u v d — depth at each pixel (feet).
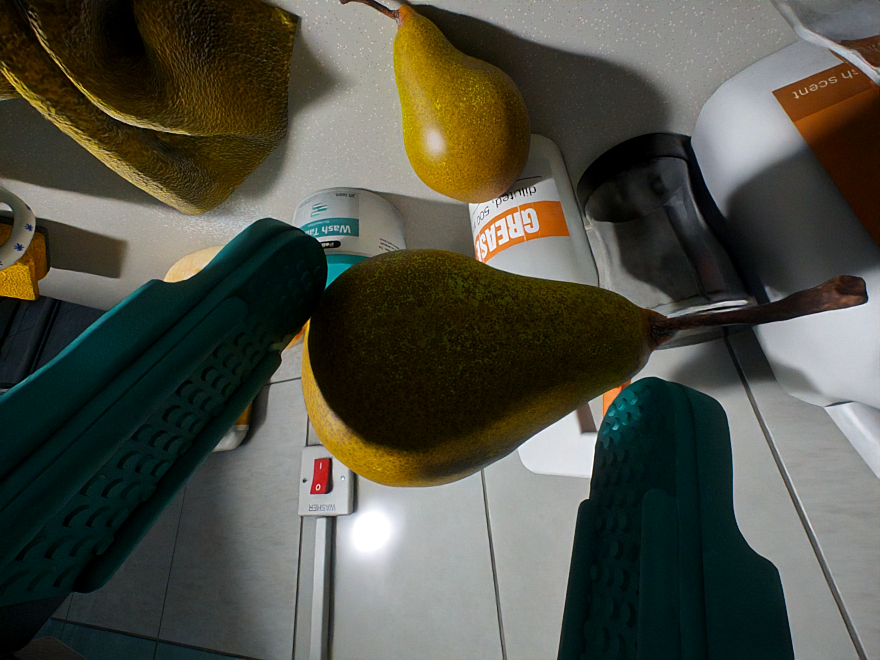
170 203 0.783
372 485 1.273
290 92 0.682
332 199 0.911
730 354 0.955
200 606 1.416
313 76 0.657
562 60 0.670
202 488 1.628
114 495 0.169
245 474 1.545
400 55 0.561
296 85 0.670
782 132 0.638
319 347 0.259
